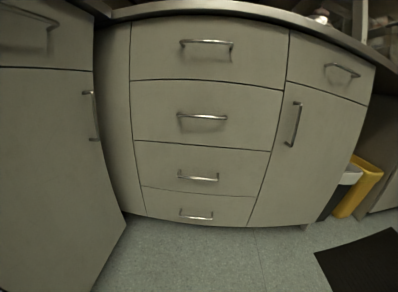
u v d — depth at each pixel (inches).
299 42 10.96
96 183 13.60
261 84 13.35
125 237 21.33
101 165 14.52
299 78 12.56
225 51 12.32
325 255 17.21
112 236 15.87
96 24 10.42
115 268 15.52
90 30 8.88
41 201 6.65
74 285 7.69
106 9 8.87
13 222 4.21
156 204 21.08
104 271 14.53
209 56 12.65
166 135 16.36
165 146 16.92
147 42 12.23
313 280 13.92
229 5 9.55
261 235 24.06
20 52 3.92
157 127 16.04
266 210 20.15
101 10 8.36
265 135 15.50
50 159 7.71
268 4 23.55
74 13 6.51
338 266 14.49
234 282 15.74
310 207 19.71
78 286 8.10
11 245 3.67
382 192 18.29
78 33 7.76
